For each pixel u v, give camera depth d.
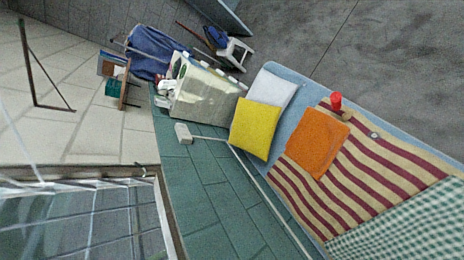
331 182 0.660
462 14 0.524
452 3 0.548
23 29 0.320
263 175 1.017
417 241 0.391
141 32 1.039
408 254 0.403
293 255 0.593
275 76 0.927
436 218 0.360
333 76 1.038
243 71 1.841
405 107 0.689
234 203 0.698
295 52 1.320
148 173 0.587
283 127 0.928
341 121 0.654
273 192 0.980
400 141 0.467
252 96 1.013
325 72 1.089
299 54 1.286
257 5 1.788
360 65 0.887
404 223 0.408
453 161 0.361
